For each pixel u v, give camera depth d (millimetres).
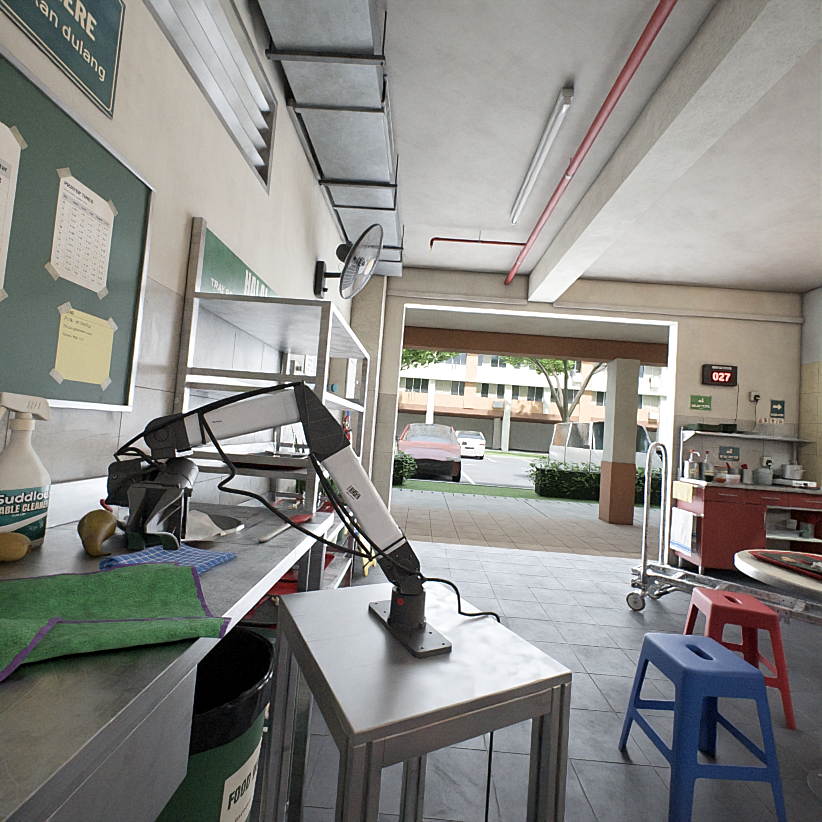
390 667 633
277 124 1989
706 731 1637
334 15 1574
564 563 4047
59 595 530
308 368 2793
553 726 640
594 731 1707
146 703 401
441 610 850
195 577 596
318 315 1442
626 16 1692
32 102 786
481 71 1998
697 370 4350
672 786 1328
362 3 1522
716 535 3855
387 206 2896
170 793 463
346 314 3971
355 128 2162
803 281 4068
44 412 768
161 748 439
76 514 956
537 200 3036
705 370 4299
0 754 311
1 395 703
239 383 1752
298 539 944
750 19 1425
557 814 644
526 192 2816
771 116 2133
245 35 1616
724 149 2388
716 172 2589
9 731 334
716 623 1947
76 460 967
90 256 944
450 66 1984
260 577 699
